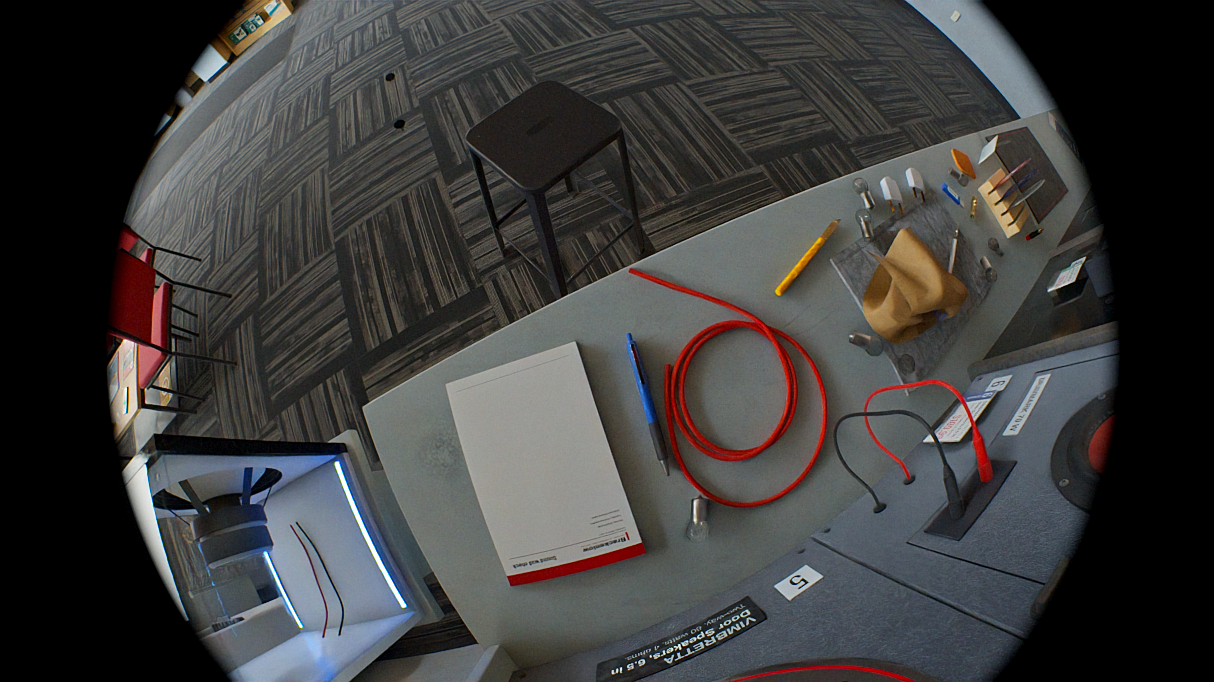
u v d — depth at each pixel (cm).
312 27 202.9
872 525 26.3
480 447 35.6
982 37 149.6
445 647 100.8
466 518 35.0
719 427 36.7
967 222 42.1
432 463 36.1
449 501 35.3
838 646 15.3
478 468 35.2
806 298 39.2
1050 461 13.2
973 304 38.8
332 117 161.2
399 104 158.7
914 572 16.8
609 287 39.6
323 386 128.1
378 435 36.6
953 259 39.2
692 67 159.2
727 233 40.8
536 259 136.9
